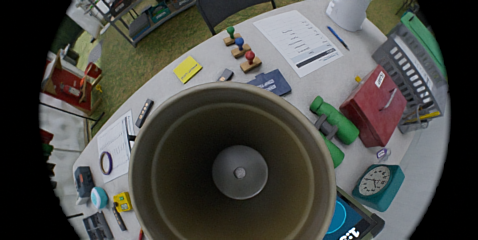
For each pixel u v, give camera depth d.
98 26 2.108
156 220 0.133
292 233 0.131
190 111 0.184
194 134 0.225
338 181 0.288
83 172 0.307
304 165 0.162
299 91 0.362
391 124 0.234
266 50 0.406
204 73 0.402
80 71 1.347
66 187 0.579
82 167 0.314
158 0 1.714
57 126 0.731
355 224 0.139
